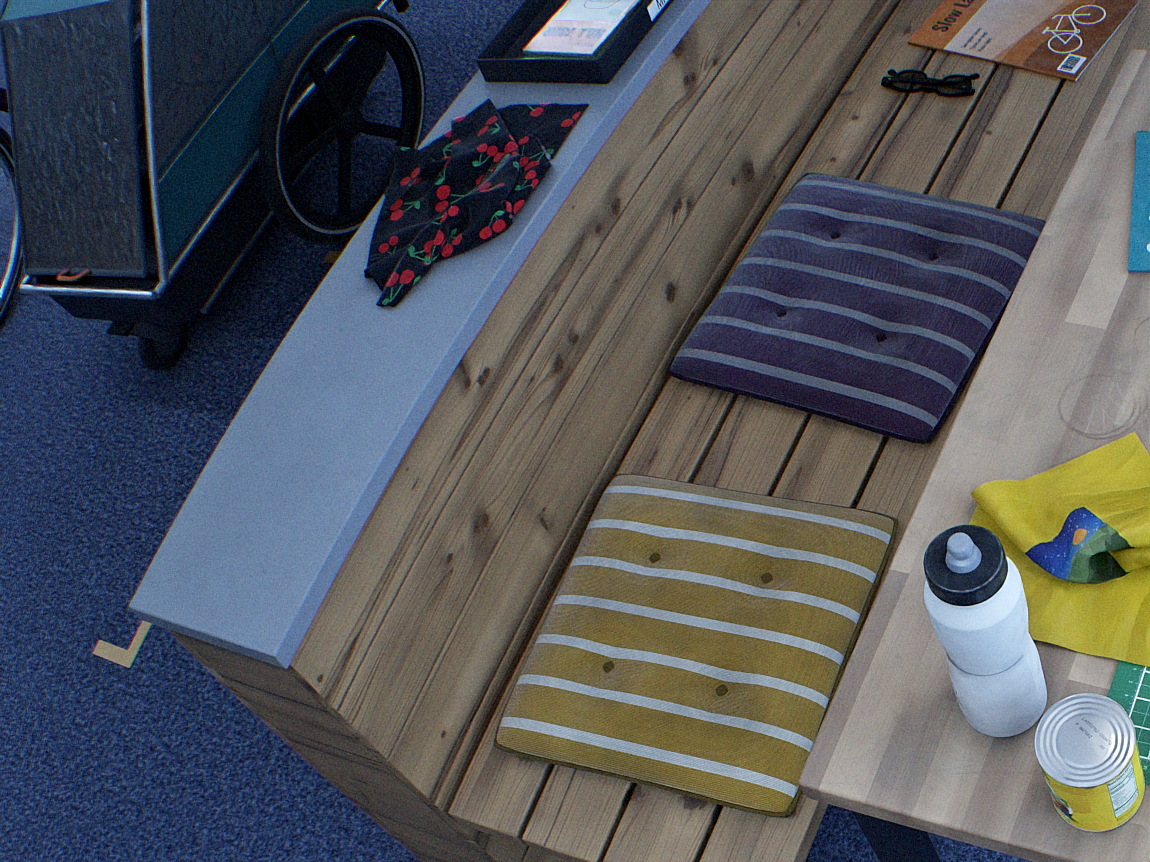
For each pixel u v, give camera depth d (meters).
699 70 1.732
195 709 2.305
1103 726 1.170
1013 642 1.164
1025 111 2.027
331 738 1.541
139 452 2.597
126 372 2.715
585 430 1.746
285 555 1.344
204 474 1.410
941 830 1.278
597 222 1.637
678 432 1.841
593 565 1.710
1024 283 1.504
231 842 2.187
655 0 1.609
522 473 1.645
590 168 1.587
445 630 1.580
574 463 1.743
